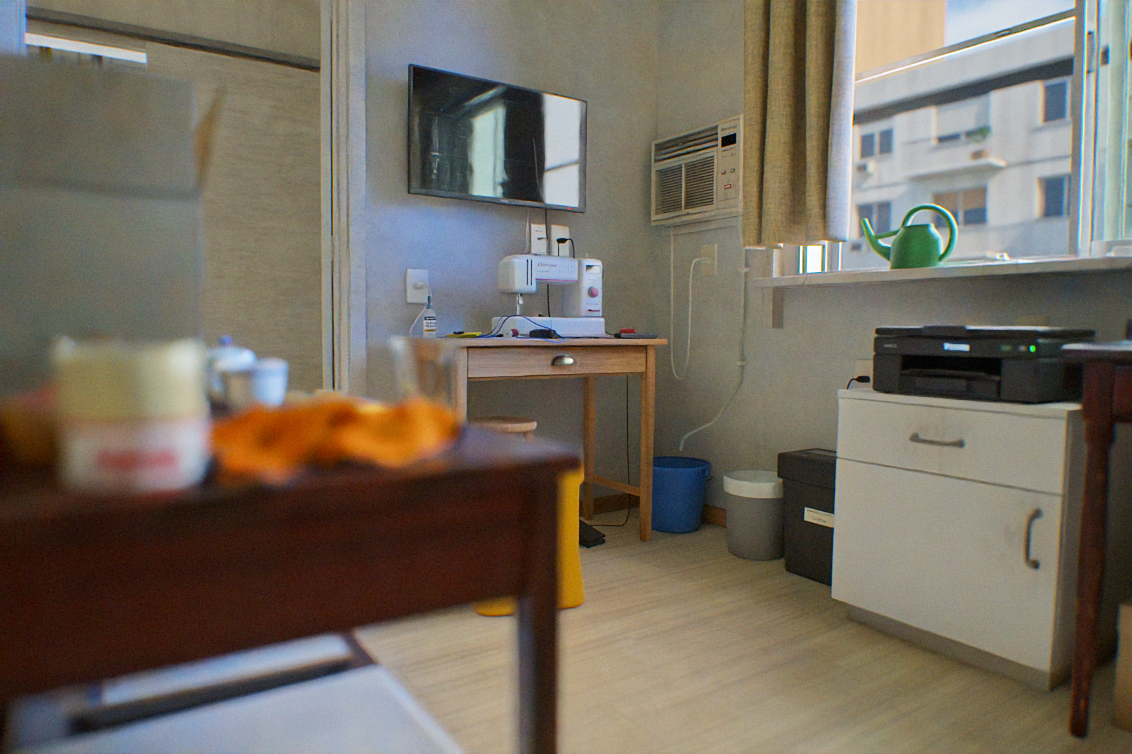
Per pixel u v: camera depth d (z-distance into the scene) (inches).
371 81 97.71
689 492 110.34
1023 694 61.14
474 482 24.40
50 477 21.18
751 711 58.81
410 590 24.24
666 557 99.25
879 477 72.29
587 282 104.41
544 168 109.04
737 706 59.61
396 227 100.89
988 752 52.59
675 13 120.59
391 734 31.05
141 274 30.39
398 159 100.46
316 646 39.14
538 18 111.29
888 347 71.32
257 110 149.90
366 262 98.85
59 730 32.18
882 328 71.94
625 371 102.66
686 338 121.00
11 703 18.24
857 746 53.64
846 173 86.26
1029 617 60.85
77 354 18.78
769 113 90.46
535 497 26.38
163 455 19.59
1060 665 60.48
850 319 95.45
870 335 93.11
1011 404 61.68
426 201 103.08
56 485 20.12
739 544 98.87
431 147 99.00
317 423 23.36
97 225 29.42
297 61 153.28
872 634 73.89
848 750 53.13
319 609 22.58
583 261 103.99
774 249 102.62
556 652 27.28
